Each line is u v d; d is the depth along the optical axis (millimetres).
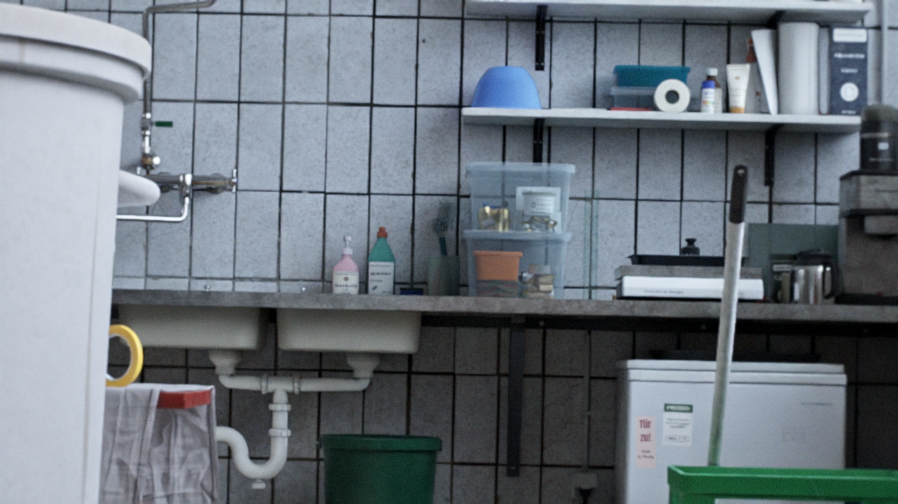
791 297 5830
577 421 6302
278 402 6029
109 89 1776
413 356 6318
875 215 5862
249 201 6347
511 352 6278
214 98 6364
